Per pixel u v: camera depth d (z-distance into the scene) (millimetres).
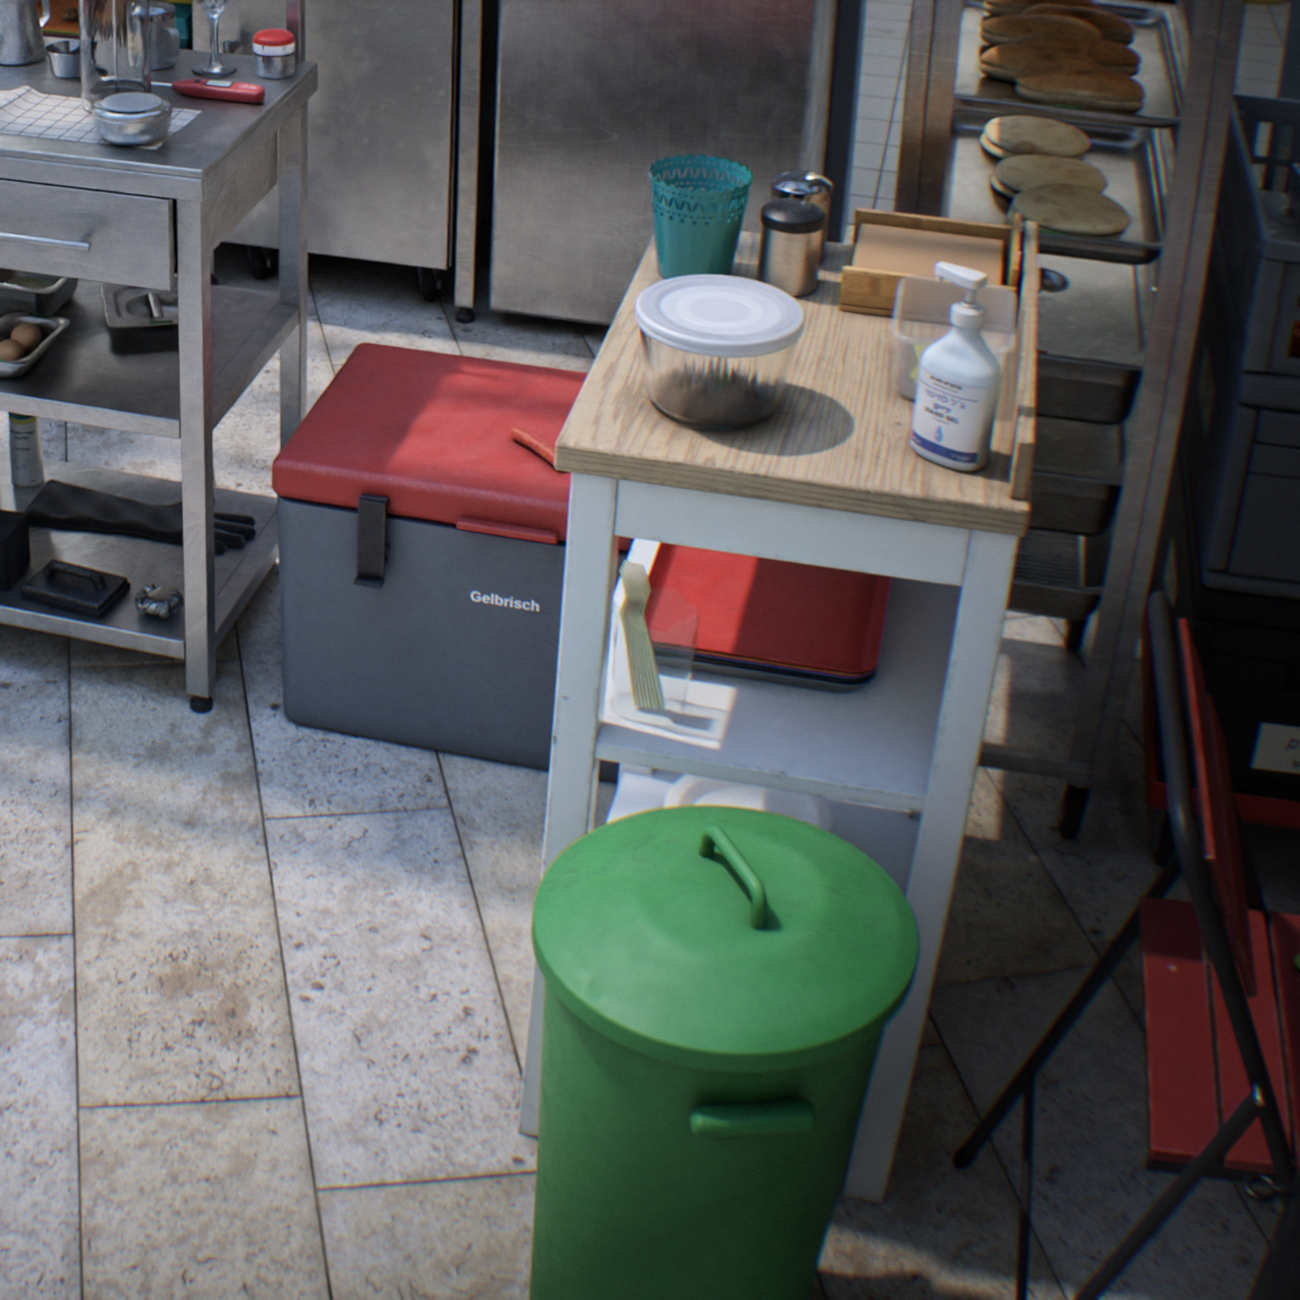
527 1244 2218
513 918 2741
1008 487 1914
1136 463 2565
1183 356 2486
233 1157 2362
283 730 3159
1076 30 2695
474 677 3015
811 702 2201
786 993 1753
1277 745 2571
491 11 4561
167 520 3471
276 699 3235
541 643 2953
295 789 3023
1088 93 2496
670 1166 1806
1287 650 2524
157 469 3926
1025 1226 1973
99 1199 2305
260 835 2927
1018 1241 1961
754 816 1996
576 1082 1856
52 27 4660
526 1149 2354
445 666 3026
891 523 1951
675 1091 1769
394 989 2623
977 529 1901
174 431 3040
